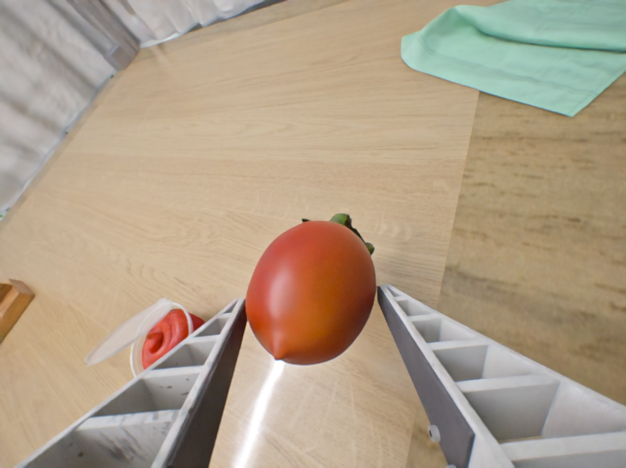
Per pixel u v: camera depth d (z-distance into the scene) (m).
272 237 0.236
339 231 0.105
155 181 0.356
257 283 0.093
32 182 0.549
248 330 0.205
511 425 0.060
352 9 0.347
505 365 0.066
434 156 0.207
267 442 0.167
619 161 0.158
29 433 0.249
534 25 0.206
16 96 0.534
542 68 0.201
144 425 0.055
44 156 0.579
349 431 0.152
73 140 0.558
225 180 0.297
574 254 0.147
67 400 0.248
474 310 0.154
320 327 0.083
